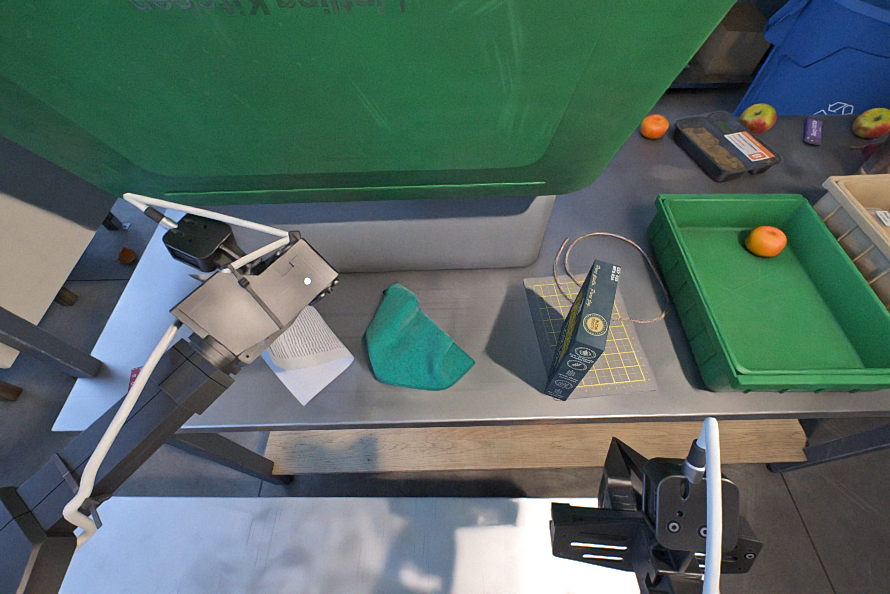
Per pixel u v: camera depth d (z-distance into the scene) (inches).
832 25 62.23
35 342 21.75
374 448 48.24
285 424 23.79
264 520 23.07
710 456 8.29
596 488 52.36
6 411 58.01
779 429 49.52
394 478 53.02
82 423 23.79
